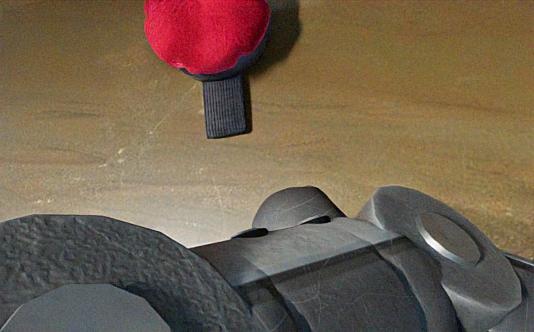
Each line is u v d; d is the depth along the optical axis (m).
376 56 0.190
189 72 0.195
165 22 0.175
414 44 0.187
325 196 0.084
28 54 0.237
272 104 0.195
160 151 0.202
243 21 0.172
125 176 0.203
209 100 0.196
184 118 0.204
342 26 0.198
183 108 0.205
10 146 0.223
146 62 0.217
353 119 0.185
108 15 0.231
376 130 0.181
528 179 0.163
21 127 0.225
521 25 0.179
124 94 0.215
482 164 0.168
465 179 0.168
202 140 0.199
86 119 0.217
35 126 0.223
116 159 0.206
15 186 0.216
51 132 0.219
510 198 0.163
